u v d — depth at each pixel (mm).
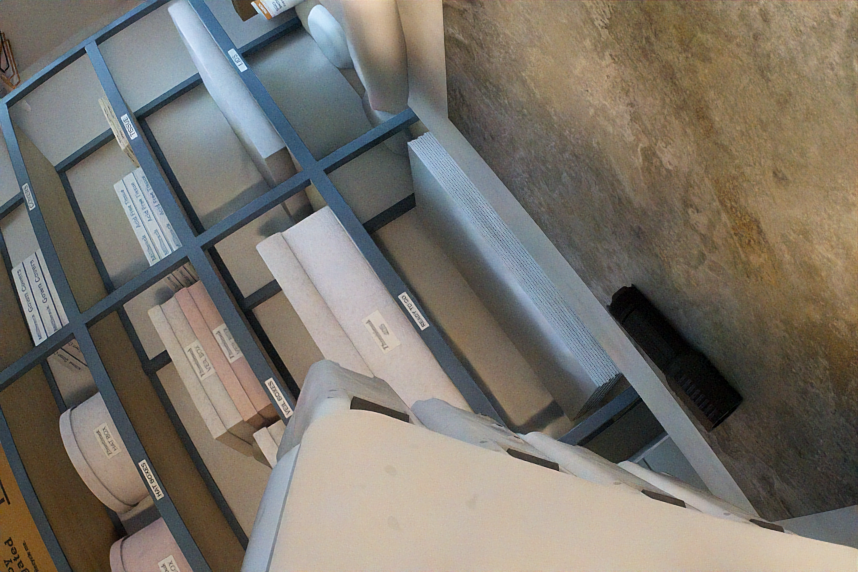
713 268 453
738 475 591
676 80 374
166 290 2485
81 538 1855
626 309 563
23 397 2054
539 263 778
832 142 288
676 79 374
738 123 347
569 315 1836
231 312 1854
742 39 305
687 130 393
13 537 1678
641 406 2259
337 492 56
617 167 496
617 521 66
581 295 717
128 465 1845
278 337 2403
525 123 592
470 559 55
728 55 322
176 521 1658
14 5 2607
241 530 2139
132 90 2832
